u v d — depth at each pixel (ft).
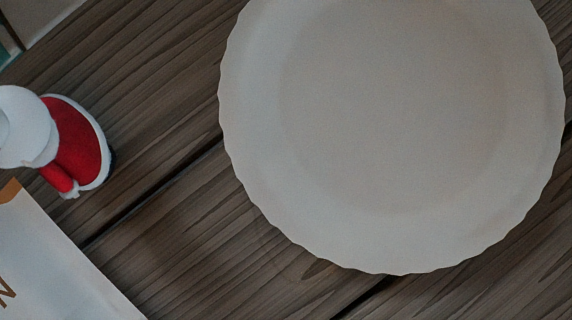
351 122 1.157
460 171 1.151
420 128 1.156
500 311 1.165
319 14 1.171
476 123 1.156
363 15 1.171
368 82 1.162
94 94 1.196
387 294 1.169
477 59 1.165
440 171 1.151
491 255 1.172
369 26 1.169
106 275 1.172
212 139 1.202
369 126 1.157
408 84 1.162
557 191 1.180
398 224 1.133
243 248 1.175
